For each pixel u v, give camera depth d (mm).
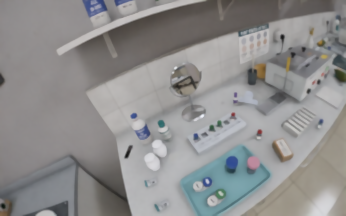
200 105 794
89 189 753
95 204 721
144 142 680
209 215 395
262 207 981
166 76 728
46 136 626
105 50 564
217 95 837
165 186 513
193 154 591
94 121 705
